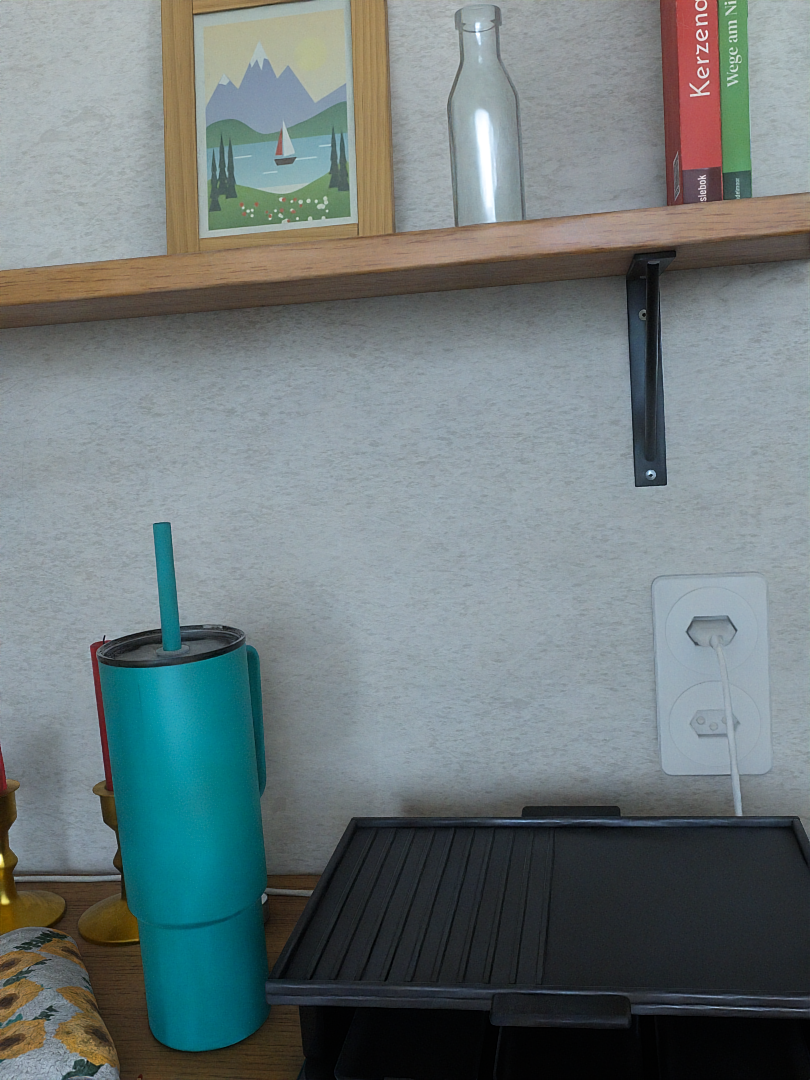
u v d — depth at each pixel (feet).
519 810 3.033
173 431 3.025
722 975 1.948
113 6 2.871
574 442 2.853
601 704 2.949
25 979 2.419
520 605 2.943
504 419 2.873
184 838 2.226
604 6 2.679
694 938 2.076
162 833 2.226
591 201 2.754
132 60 2.885
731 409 2.777
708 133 2.221
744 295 2.730
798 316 2.717
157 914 2.261
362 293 2.693
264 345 2.946
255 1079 2.226
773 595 2.832
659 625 2.862
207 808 2.232
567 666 2.948
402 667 3.024
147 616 3.123
